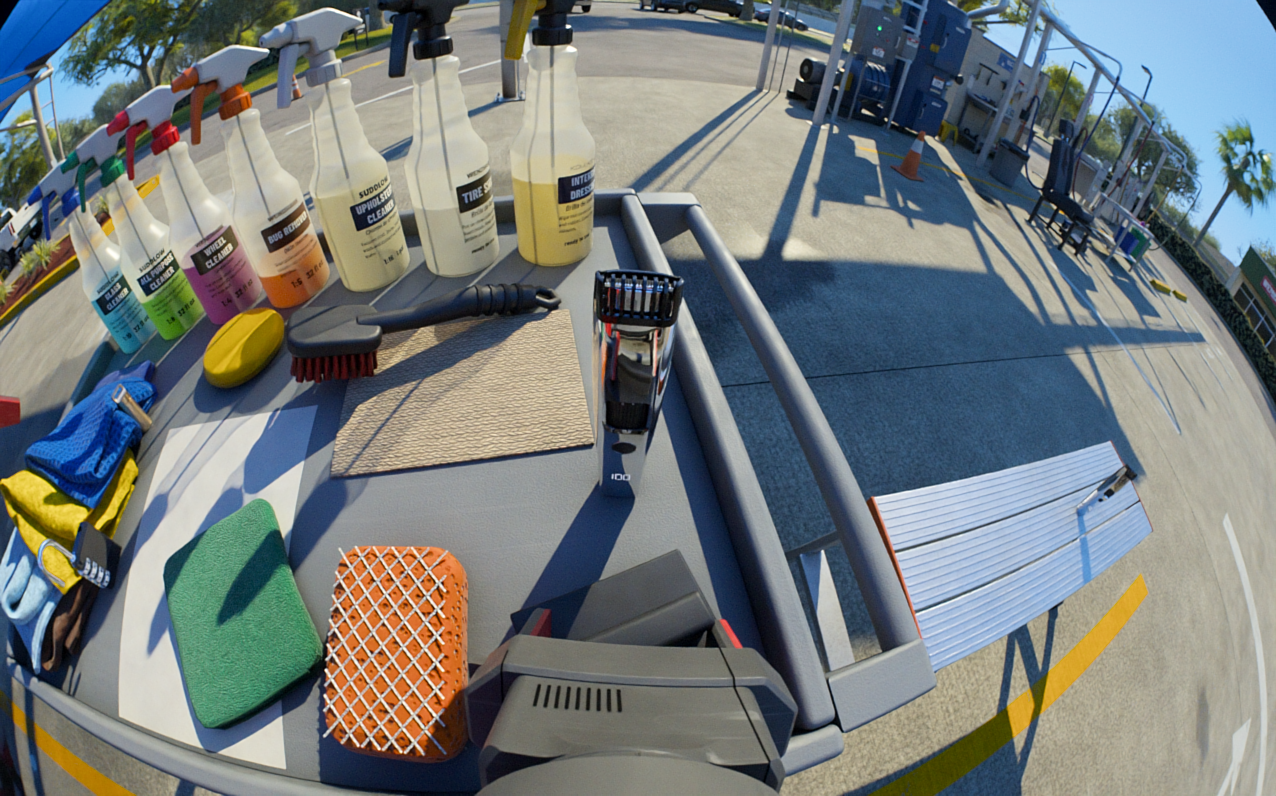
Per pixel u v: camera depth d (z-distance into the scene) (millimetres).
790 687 219
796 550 908
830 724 204
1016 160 3846
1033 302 2208
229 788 124
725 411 328
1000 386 1634
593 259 484
